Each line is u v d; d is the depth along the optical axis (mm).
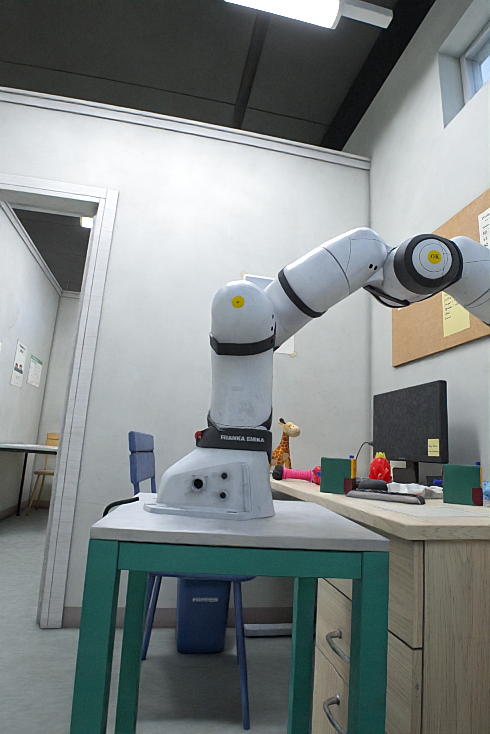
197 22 2527
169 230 2176
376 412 1851
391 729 645
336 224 2395
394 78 2284
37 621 1756
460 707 619
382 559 525
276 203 2339
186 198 2230
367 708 488
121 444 1932
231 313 644
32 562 2622
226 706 1275
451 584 653
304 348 2210
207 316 2132
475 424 1449
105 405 1949
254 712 1252
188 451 1989
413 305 1883
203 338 2107
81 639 473
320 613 973
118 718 756
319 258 726
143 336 2046
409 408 1601
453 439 1554
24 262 3799
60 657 1491
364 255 724
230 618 1887
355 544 525
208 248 2203
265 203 2324
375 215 2381
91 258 2052
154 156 2238
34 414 4582
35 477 4693
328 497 999
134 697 766
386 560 525
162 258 2140
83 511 1845
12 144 2087
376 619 510
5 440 3774
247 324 646
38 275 4235
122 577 1827
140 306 2070
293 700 792
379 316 2225
